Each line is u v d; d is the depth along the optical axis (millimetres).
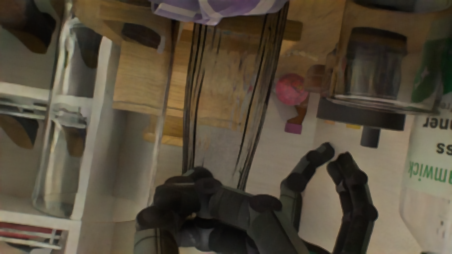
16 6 883
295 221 396
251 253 227
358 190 416
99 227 964
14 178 1134
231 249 233
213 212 229
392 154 666
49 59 1130
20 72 1128
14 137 1014
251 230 216
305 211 1128
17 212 806
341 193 441
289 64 821
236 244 232
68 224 806
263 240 202
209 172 273
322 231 956
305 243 379
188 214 249
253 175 1159
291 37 461
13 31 994
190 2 284
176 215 233
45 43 1026
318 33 507
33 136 1002
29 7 927
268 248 197
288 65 838
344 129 915
